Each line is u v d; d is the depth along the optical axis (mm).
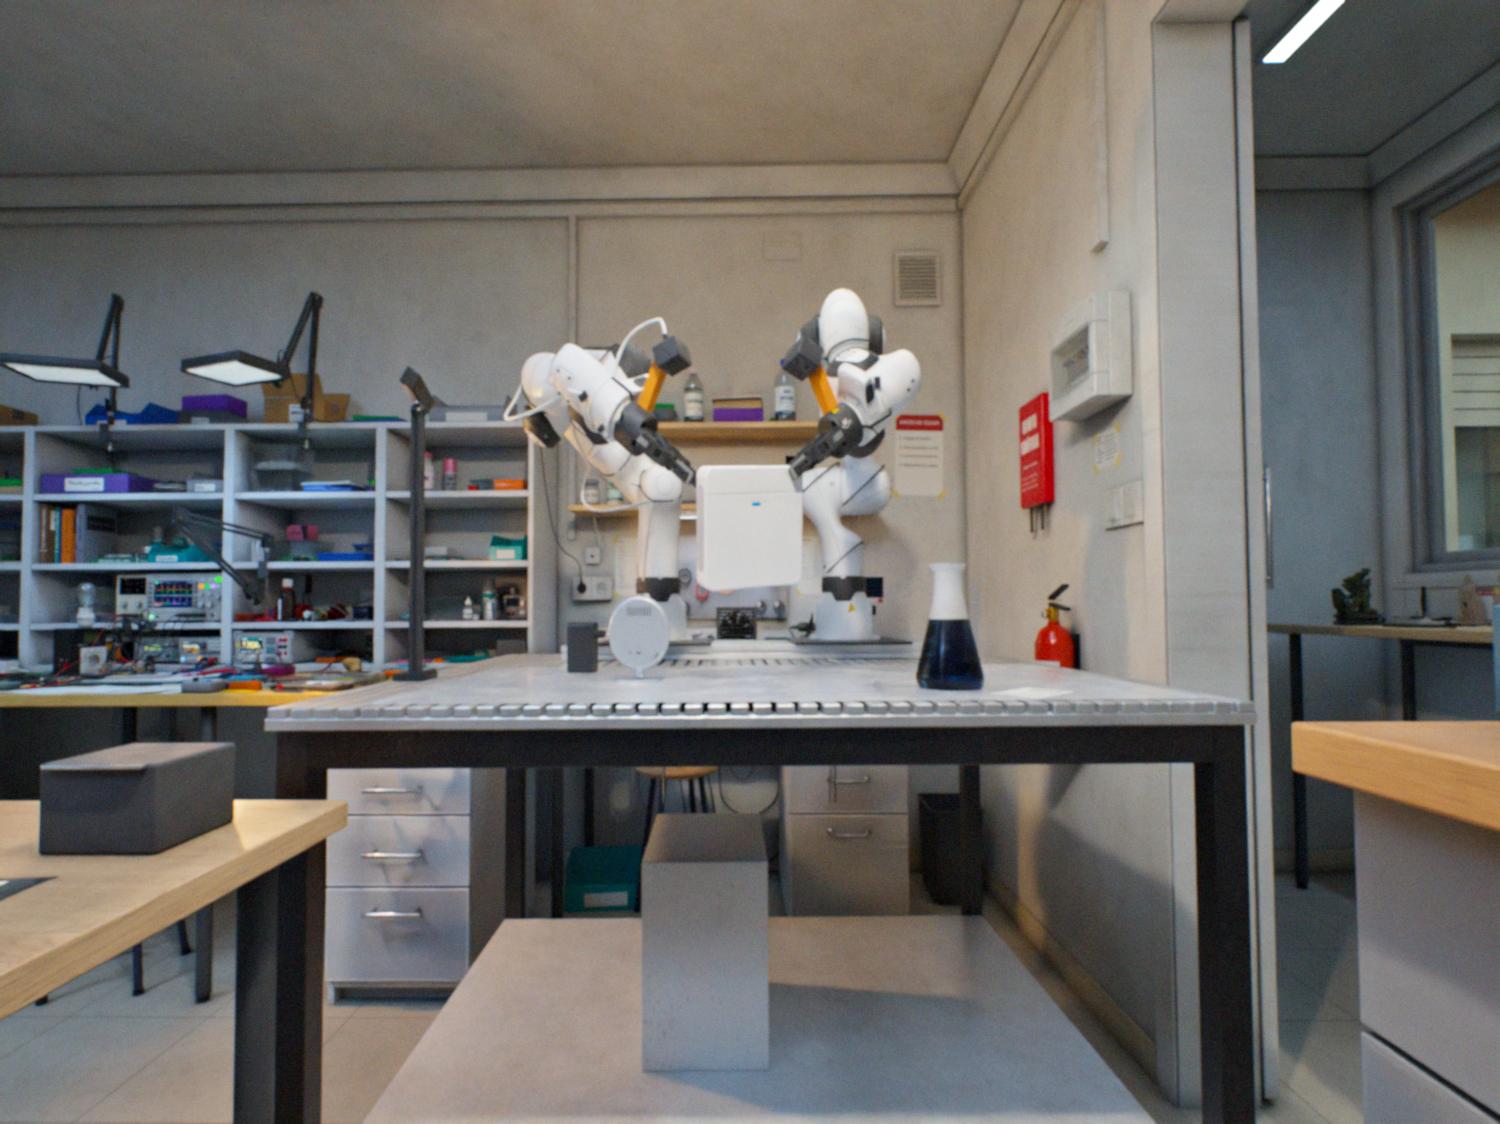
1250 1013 946
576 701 988
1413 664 2807
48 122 2752
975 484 2928
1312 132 2855
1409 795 417
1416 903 456
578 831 3040
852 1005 1507
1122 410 1808
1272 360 3058
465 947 1999
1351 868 2976
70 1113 1589
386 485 2729
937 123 2788
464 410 2806
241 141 2871
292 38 2354
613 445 1814
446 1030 1426
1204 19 1652
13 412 2974
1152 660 1669
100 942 541
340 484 2763
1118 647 1832
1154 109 1663
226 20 2281
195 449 3078
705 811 2505
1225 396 1634
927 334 3084
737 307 3101
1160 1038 1644
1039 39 2260
